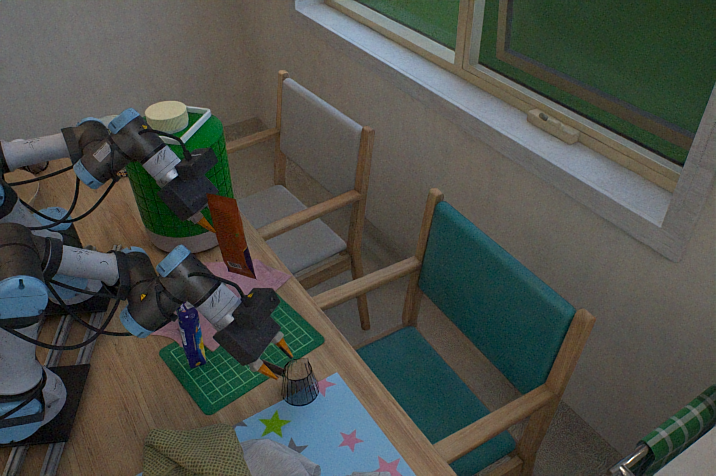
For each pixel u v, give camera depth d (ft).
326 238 6.930
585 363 6.032
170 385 4.145
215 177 4.892
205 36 10.260
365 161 6.191
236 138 11.591
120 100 10.056
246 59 10.889
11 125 9.352
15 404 3.190
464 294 5.001
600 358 5.821
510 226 6.282
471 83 6.644
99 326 4.555
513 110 6.149
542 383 4.515
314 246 6.826
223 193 5.051
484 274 4.738
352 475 3.588
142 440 3.821
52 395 3.842
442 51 7.064
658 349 5.169
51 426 3.810
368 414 3.938
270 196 7.576
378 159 8.166
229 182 5.141
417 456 3.705
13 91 9.115
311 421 3.905
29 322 2.964
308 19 8.345
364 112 8.045
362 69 7.704
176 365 4.268
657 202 4.902
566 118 5.684
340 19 8.233
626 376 5.608
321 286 8.460
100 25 9.283
